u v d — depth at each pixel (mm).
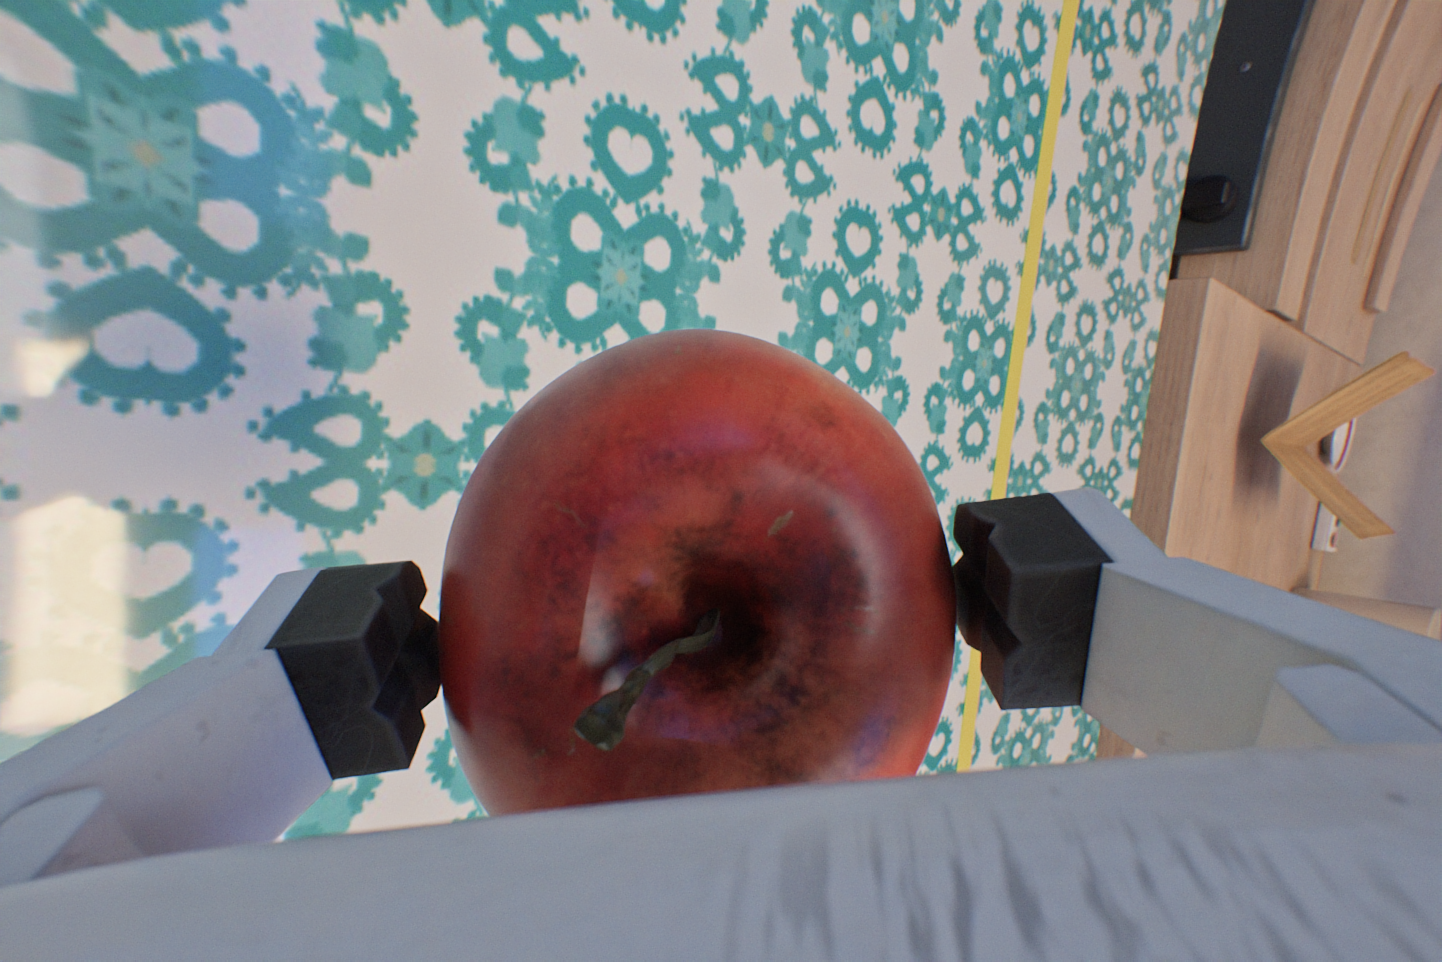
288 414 212
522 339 257
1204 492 789
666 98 283
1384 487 1219
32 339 177
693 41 288
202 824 75
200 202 193
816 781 81
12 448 177
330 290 215
